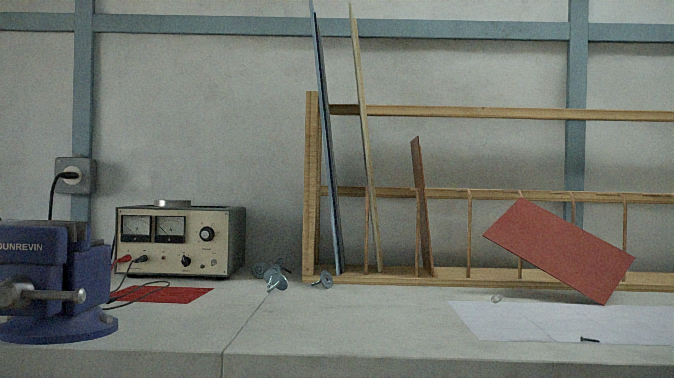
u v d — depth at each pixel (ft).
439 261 5.097
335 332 2.839
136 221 4.281
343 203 5.110
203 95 5.129
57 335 2.526
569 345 2.697
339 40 5.106
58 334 2.532
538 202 5.080
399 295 3.871
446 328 2.974
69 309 2.597
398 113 4.870
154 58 5.135
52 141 5.153
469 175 5.090
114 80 5.142
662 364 2.436
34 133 5.156
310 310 3.333
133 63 5.139
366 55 5.102
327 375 2.456
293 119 5.115
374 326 2.981
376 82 5.102
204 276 4.484
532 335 2.859
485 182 5.088
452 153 5.092
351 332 2.846
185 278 4.368
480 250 5.091
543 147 5.078
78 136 5.083
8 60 5.158
